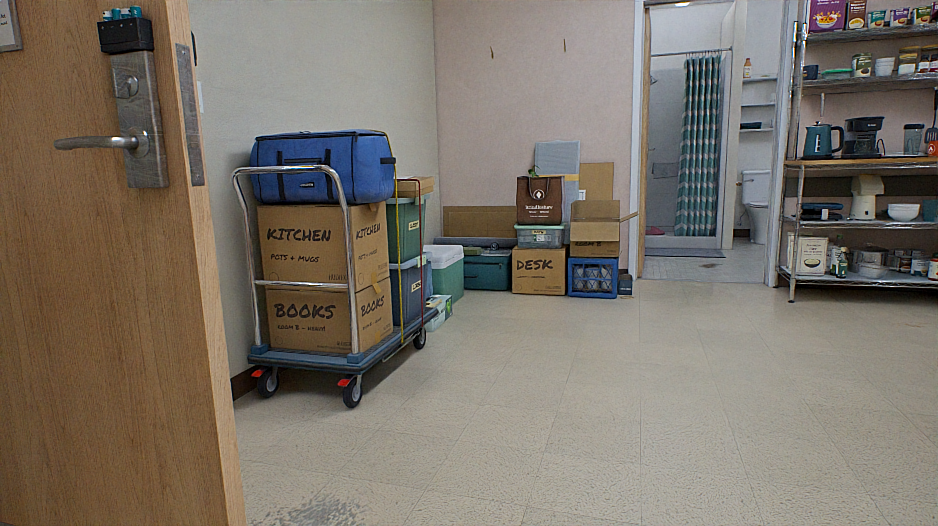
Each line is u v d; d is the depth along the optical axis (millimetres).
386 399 2272
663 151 6448
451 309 3498
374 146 2135
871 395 2168
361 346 2229
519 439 1911
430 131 4406
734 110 5362
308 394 2346
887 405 2079
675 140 6387
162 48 826
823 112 3639
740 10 5195
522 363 2628
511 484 1647
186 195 863
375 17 3445
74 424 1043
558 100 4208
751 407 2098
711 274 4457
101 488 1053
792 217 3726
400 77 3828
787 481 1618
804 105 3723
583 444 1864
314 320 2260
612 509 1515
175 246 888
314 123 2830
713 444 1838
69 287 980
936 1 3410
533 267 3924
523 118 4313
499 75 4310
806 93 3707
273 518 1522
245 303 2365
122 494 1038
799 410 2061
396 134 3791
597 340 2926
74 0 860
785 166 3785
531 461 1769
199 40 2079
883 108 3592
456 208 4607
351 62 3174
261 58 2421
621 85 4052
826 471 1663
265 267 2284
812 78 3494
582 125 4187
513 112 4329
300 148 2171
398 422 2066
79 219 942
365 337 2261
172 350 932
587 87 4127
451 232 4631
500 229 4498
